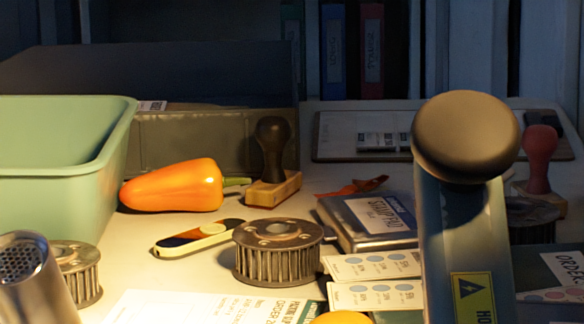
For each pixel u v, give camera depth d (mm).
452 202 720
